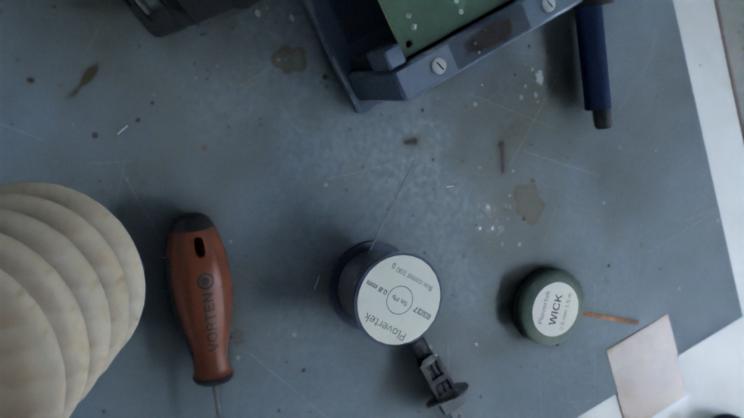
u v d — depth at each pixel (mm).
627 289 470
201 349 352
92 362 69
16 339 56
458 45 338
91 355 68
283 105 373
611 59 444
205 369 355
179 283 343
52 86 333
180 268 342
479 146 418
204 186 364
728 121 487
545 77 429
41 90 332
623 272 467
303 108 378
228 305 353
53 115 335
